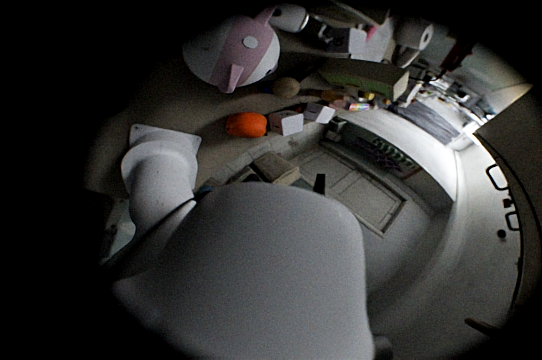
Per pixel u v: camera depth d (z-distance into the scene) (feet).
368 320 1.686
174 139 0.194
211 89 0.177
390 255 4.167
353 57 0.302
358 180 5.789
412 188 5.590
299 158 5.894
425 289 1.761
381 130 4.656
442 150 5.601
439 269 2.082
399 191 5.464
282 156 5.122
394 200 5.583
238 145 0.702
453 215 3.323
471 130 3.088
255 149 3.485
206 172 0.624
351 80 0.435
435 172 4.151
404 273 3.452
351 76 0.371
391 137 4.532
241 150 0.771
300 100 0.669
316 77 0.469
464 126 3.417
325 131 5.585
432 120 4.760
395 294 2.567
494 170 2.039
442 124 4.426
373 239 4.422
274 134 0.895
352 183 5.645
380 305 2.380
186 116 0.205
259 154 3.872
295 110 0.732
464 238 2.294
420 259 3.513
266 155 4.032
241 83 0.181
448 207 4.238
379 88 0.411
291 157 5.751
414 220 4.972
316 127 4.768
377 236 4.489
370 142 5.117
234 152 0.727
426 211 5.283
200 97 0.176
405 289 2.512
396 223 4.808
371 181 5.819
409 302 1.614
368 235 4.475
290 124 0.705
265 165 3.821
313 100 0.745
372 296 3.165
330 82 0.567
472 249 1.661
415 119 5.645
